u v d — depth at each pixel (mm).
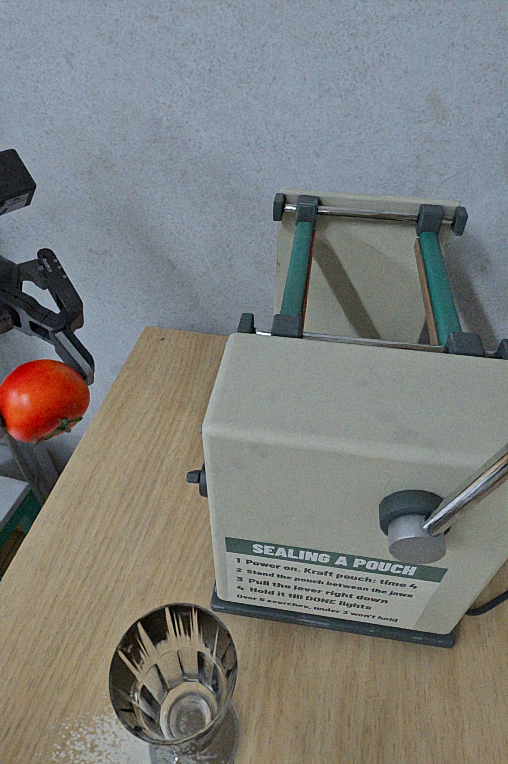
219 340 801
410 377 333
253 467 316
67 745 411
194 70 582
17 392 298
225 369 337
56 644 467
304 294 452
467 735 420
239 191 672
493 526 322
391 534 303
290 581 419
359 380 330
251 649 467
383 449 290
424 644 457
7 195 295
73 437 1143
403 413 309
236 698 438
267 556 394
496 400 319
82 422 1097
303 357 347
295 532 363
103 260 790
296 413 308
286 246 599
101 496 586
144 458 627
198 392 714
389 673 454
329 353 350
